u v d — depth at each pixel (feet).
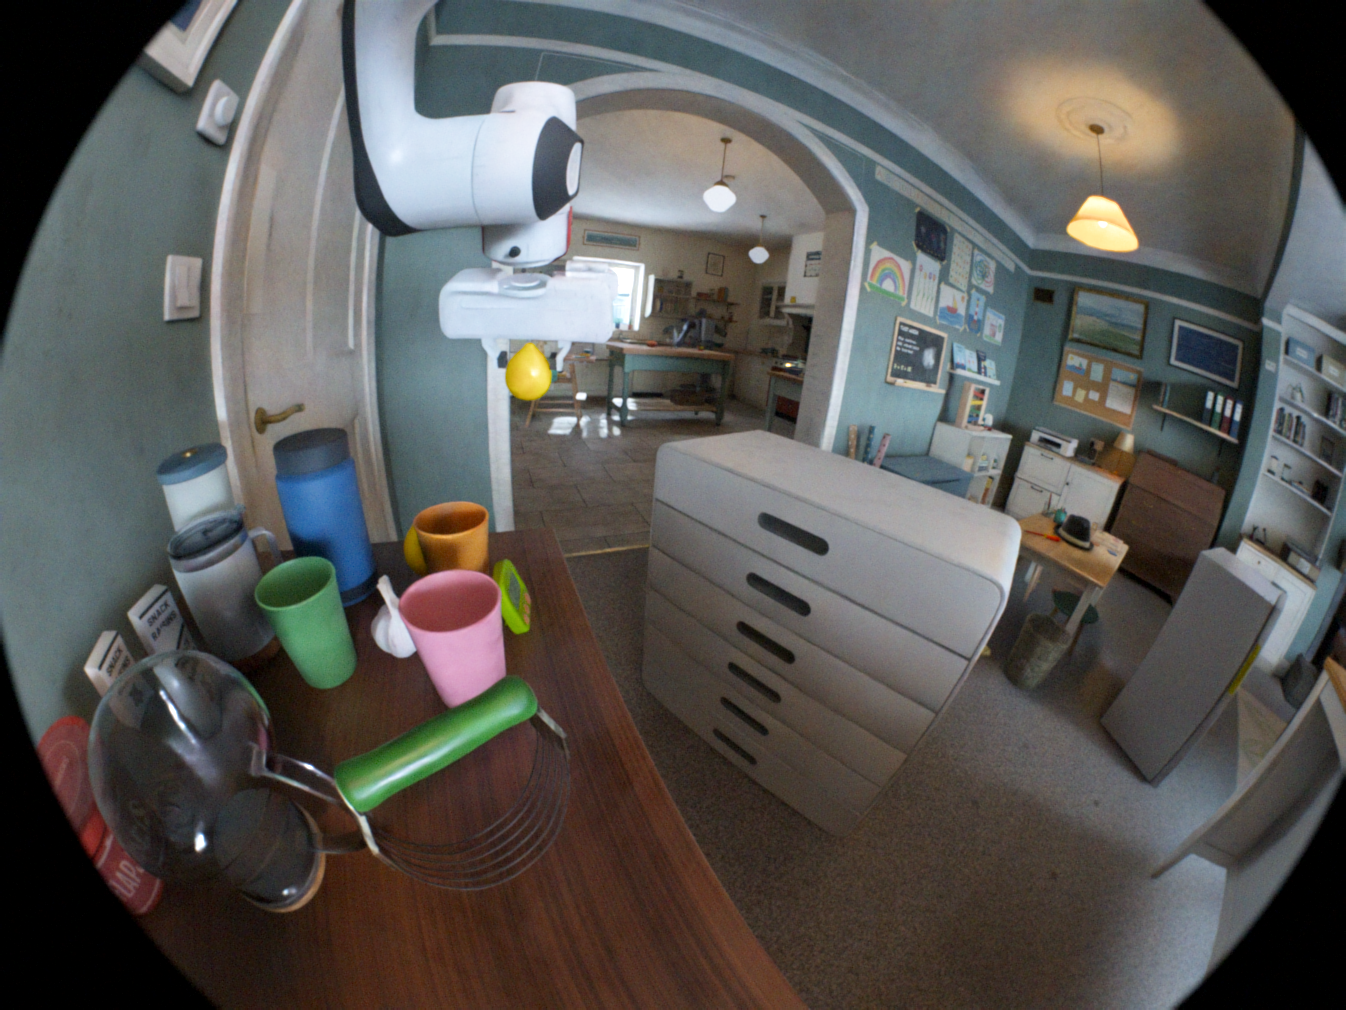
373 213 0.690
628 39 3.824
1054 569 4.776
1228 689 1.671
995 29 2.357
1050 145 4.606
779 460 3.180
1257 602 1.557
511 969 0.333
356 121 0.465
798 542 2.628
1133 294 7.105
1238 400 4.330
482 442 5.553
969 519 2.452
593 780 0.755
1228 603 1.988
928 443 10.337
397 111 0.519
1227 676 1.745
